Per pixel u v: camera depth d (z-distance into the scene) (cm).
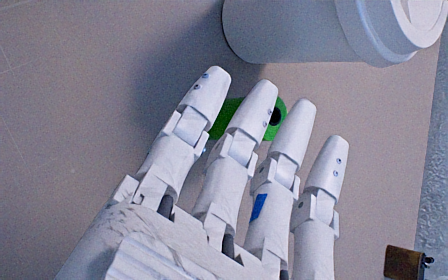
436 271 54.0
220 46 26.6
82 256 6.3
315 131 34.3
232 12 25.1
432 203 56.1
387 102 42.8
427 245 55.6
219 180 11.5
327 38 20.0
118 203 8.2
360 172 39.7
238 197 11.5
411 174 47.8
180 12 24.3
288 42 22.3
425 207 56.8
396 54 19.6
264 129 14.0
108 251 6.2
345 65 36.9
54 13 19.4
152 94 23.3
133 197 9.0
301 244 12.6
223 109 23.3
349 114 37.8
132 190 8.9
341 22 18.1
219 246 9.6
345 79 37.1
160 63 23.6
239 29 24.9
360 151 39.5
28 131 18.9
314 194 14.3
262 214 11.9
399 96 44.6
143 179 9.6
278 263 10.6
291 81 31.8
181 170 10.7
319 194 14.1
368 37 18.0
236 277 7.8
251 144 13.4
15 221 18.7
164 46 23.7
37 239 19.4
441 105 57.8
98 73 21.0
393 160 44.4
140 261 5.7
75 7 20.1
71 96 20.2
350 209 38.8
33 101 19.0
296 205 14.4
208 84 13.0
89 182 21.0
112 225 7.1
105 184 21.6
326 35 19.9
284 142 14.3
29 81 18.8
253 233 11.4
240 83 28.0
